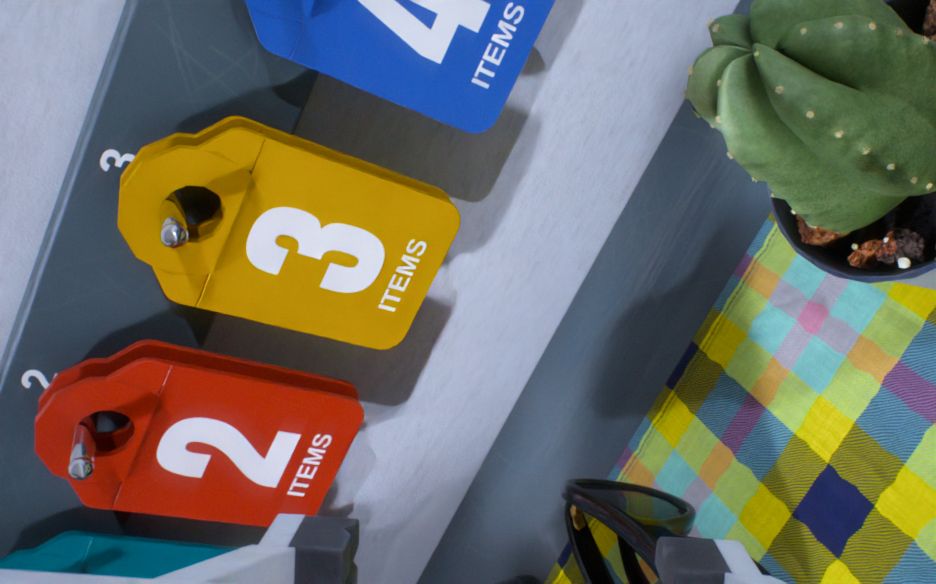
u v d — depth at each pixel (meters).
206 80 0.409
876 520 0.386
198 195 0.433
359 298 0.449
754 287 0.464
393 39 0.411
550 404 0.572
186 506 0.469
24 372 0.440
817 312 0.432
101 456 0.437
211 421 0.450
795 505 0.418
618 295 0.545
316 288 0.437
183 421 0.445
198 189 0.431
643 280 0.530
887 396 0.394
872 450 0.394
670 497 0.468
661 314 0.513
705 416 0.471
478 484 0.614
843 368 0.414
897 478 0.383
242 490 0.478
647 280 0.528
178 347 0.444
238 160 0.394
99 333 0.446
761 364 0.450
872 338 0.406
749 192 0.482
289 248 0.422
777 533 0.422
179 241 0.366
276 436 0.469
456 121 0.442
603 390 0.537
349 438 0.488
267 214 0.410
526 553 0.560
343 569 0.156
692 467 0.470
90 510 0.493
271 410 0.461
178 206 0.385
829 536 0.401
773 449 0.434
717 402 0.467
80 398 0.419
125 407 0.429
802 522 0.413
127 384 0.424
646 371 0.512
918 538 0.370
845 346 0.416
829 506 0.405
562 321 0.581
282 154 0.400
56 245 0.417
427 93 0.429
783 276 0.452
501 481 0.595
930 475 0.372
